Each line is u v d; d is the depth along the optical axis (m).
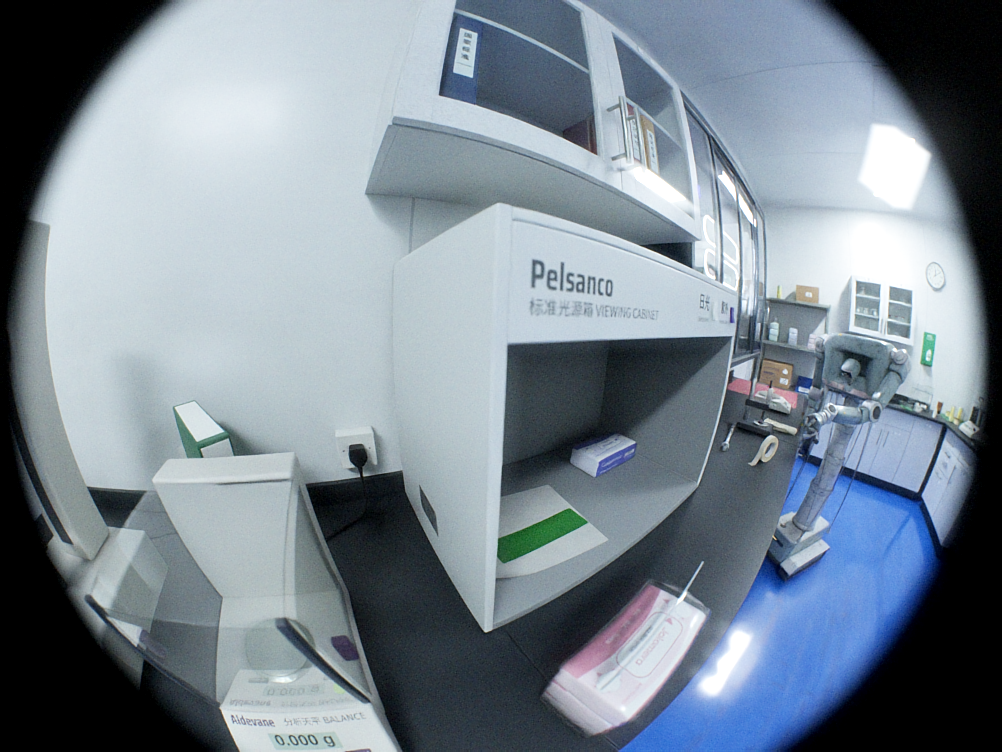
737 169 1.062
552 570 0.413
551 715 0.164
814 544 0.760
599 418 0.958
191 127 0.237
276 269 0.451
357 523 0.527
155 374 0.323
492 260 0.207
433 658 0.254
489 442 0.233
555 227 0.225
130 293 0.257
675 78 1.001
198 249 0.344
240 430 0.455
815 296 1.844
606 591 0.378
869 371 0.575
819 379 0.972
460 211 0.624
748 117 1.056
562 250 0.232
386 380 0.618
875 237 1.058
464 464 0.284
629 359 0.840
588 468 0.718
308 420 0.538
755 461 0.710
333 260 0.509
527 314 0.226
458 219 0.626
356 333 0.565
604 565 0.425
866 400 0.540
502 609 0.333
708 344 0.610
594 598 0.366
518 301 0.220
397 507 0.604
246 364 0.449
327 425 0.563
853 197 1.074
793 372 2.316
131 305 0.264
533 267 0.220
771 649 0.407
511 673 0.236
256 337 0.453
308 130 0.400
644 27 0.674
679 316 0.362
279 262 0.451
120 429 0.260
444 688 0.206
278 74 0.304
